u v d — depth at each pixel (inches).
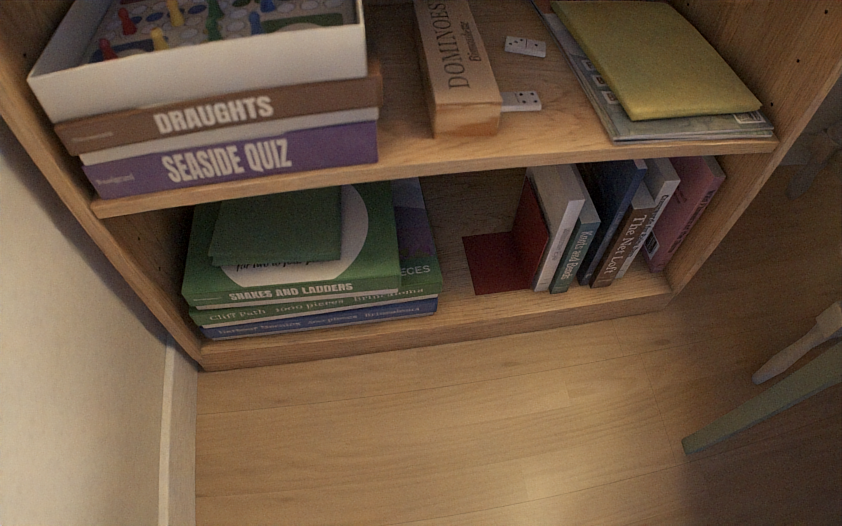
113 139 15.07
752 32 20.39
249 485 27.42
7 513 12.41
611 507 26.93
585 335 32.82
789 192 39.52
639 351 32.20
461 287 31.09
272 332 28.98
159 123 15.00
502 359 31.91
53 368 16.52
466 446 28.96
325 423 29.56
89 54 15.87
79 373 18.29
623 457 28.49
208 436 28.85
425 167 18.78
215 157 16.91
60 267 17.85
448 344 32.43
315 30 13.51
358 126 16.88
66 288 18.14
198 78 14.12
